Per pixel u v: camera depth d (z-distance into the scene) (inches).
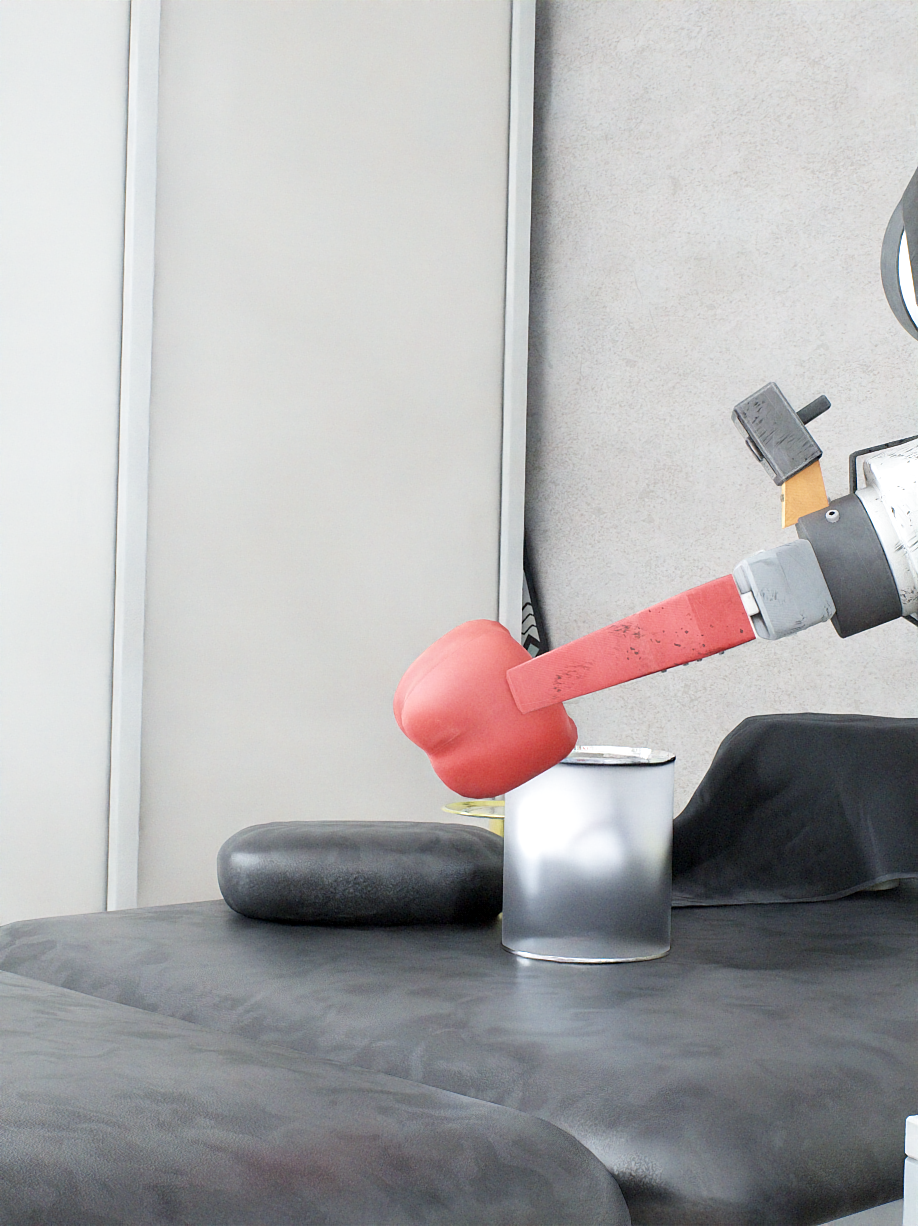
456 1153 33.01
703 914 56.93
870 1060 41.19
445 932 53.24
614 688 110.00
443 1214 31.57
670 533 107.09
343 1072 36.99
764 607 36.91
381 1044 43.06
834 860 60.32
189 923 53.77
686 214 106.37
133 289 94.15
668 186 107.30
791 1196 36.99
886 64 97.17
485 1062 41.21
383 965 48.49
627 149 109.46
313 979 47.23
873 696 97.57
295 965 48.63
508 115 111.11
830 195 99.56
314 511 103.58
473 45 109.40
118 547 94.26
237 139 100.01
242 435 100.68
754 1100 38.24
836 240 99.28
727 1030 42.26
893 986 47.27
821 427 99.90
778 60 101.95
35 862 92.28
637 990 46.01
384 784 106.94
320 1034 44.22
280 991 46.59
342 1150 31.86
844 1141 38.39
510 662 38.77
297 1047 44.21
